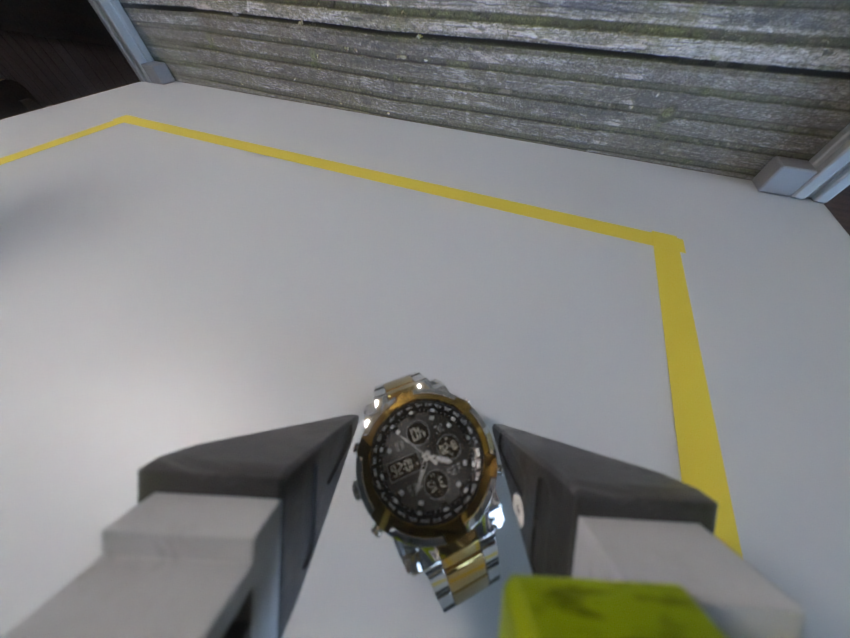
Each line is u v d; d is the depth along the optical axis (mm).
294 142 361
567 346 179
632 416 152
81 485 131
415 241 242
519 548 118
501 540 120
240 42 419
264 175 308
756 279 217
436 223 258
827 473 137
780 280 217
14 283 207
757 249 239
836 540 121
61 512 124
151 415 150
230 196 282
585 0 264
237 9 387
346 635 103
